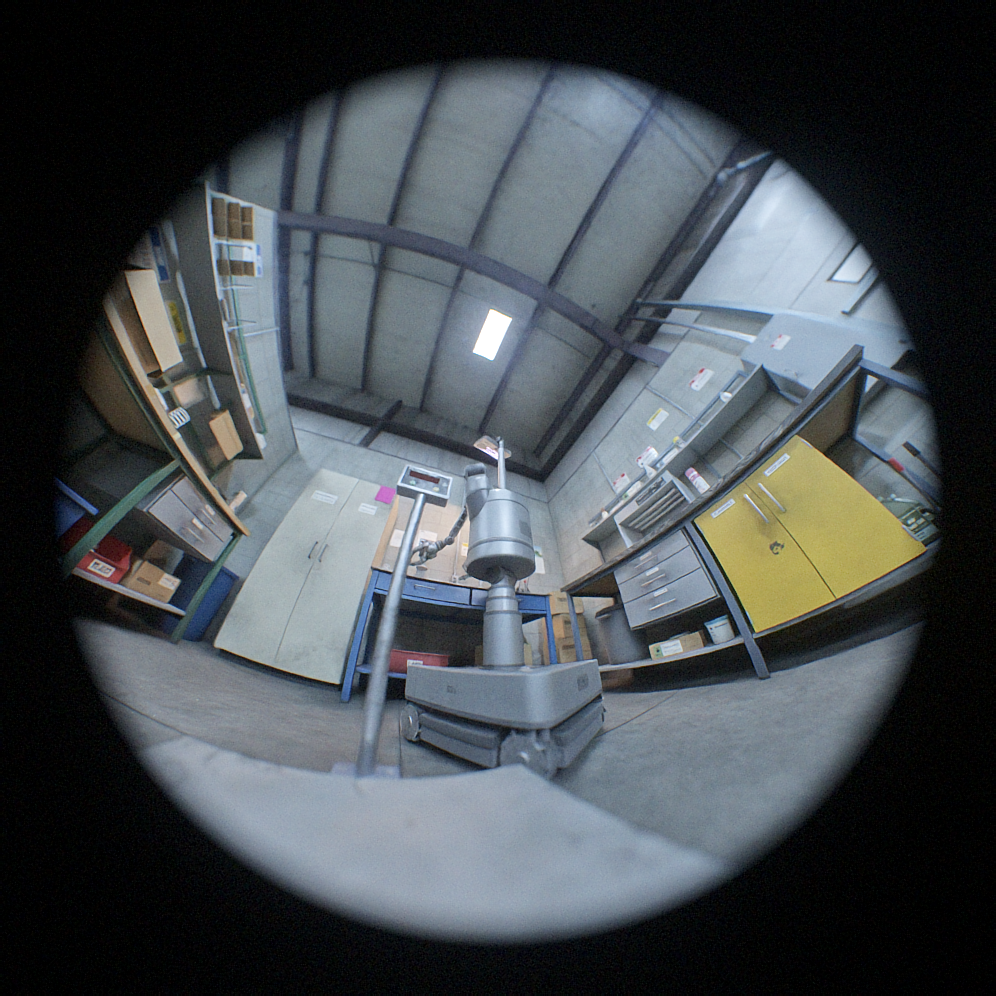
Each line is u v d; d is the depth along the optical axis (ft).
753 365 2.957
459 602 4.524
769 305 2.323
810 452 1.305
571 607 5.194
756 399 3.085
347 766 0.681
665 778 0.599
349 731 1.395
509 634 2.346
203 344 1.866
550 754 0.918
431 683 1.770
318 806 0.271
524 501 3.830
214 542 2.323
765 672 1.223
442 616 5.849
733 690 1.370
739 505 2.217
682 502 4.775
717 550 2.410
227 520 2.628
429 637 5.476
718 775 0.433
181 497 1.568
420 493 2.354
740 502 2.209
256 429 4.585
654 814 0.378
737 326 3.416
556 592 6.839
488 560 2.928
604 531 7.199
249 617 2.605
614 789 0.652
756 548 1.862
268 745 0.662
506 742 1.070
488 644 2.314
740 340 3.405
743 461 2.170
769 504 1.793
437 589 4.506
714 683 1.866
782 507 1.564
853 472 1.279
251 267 1.691
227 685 1.173
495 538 2.993
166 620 1.452
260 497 5.274
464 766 1.118
